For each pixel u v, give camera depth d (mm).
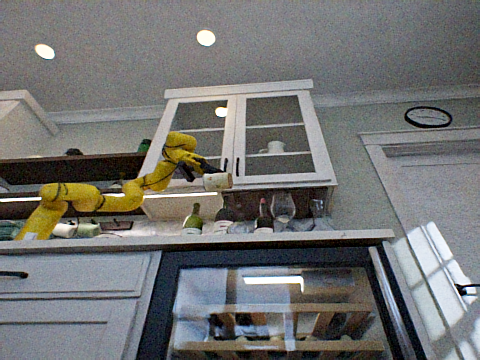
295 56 2216
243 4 1934
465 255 1515
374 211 1637
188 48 2177
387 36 2088
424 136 2047
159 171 1325
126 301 771
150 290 809
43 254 929
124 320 736
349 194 1744
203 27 2055
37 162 1882
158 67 2302
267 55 2213
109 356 679
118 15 1999
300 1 1916
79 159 1854
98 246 891
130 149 2276
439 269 1345
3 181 2034
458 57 2206
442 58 2214
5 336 741
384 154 1973
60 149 2362
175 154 1287
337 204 1697
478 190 1816
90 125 2595
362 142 2082
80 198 1175
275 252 839
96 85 2439
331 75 2338
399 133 2096
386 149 2046
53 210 1189
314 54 2202
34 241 922
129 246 888
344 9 1951
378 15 1978
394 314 638
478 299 1344
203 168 1199
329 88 2434
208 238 872
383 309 701
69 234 1613
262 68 2298
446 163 1998
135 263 853
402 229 1536
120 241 892
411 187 1869
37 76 2379
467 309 1317
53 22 2041
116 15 1999
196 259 845
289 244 863
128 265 850
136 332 731
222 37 2109
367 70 2300
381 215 1613
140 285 807
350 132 2185
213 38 2113
